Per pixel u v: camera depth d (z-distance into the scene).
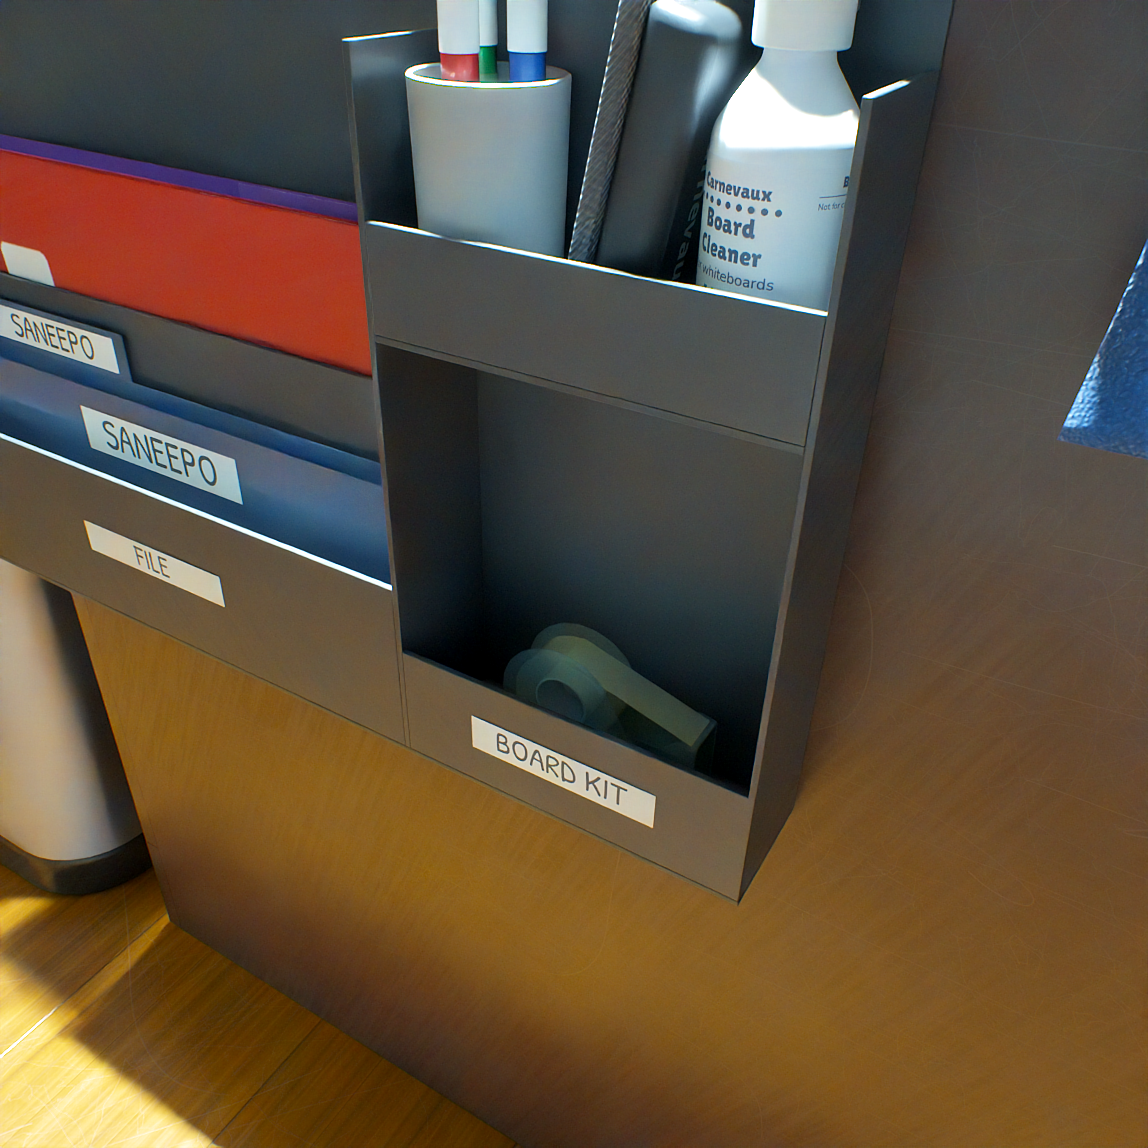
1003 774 0.394
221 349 0.464
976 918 0.435
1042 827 0.397
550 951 0.620
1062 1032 0.440
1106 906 0.398
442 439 0.428
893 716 0.409
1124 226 0.289
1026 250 0.305
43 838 0.903
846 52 0.304
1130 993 0.412
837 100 0.278
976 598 0.366
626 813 0.422
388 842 0.659
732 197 0.289
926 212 0.315
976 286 0.317
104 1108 0.781
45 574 0.592
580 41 0.344
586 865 0.560
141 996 0.860
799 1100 0.560
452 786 0.592
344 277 0.408
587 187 0.307
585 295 0.317
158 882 0.959
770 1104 0.576
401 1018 0.769
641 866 0.536
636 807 0.417
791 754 0.415
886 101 0.258
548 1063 0.685
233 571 0.489
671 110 0.285
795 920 0.494
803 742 0.430
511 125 0.318
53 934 0.909
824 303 0.303
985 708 0.385
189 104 0.449
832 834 0.455
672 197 0.301
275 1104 0.786
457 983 0.699
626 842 0.431
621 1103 0.660
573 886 0.576
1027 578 0.352
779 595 0.408
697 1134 0.630
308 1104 0.787
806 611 0.358
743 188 0.286
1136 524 0.326
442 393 0.418
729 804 0.388
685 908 0.533
